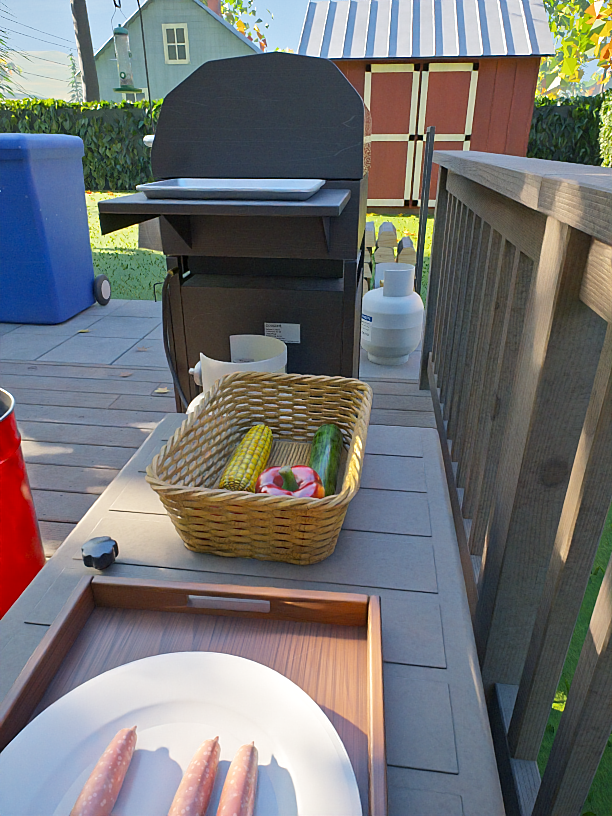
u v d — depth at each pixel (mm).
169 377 2573
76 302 3418
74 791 397
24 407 2284
